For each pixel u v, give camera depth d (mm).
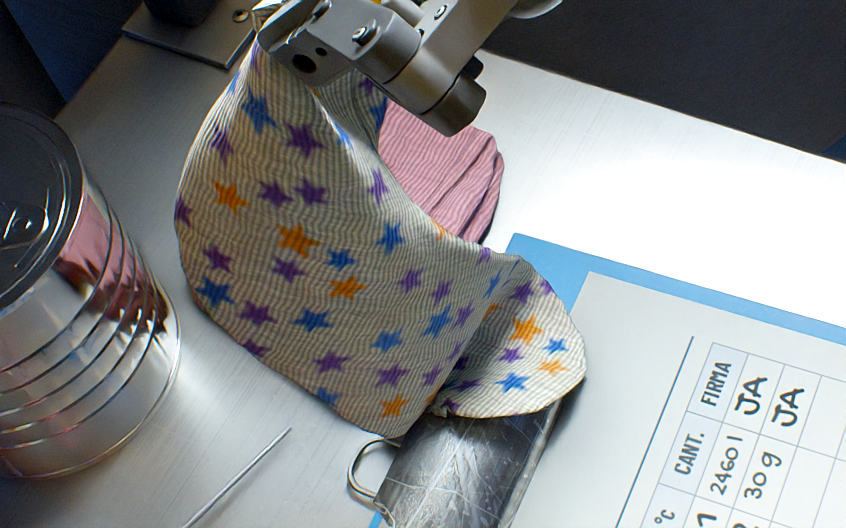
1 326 484
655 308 567
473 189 594
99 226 516
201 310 599
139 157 651
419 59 271
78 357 520
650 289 572
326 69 354
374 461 550
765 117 1125
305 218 414
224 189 416
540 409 540
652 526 517
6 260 493
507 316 567
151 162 648
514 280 556
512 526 524
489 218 599
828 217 586
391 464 520
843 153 1691
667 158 613
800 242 581
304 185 404
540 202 608
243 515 544
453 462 525
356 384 481
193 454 562
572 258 587
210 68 676
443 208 590
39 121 527
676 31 996
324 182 403
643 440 536
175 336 586
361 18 287
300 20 354
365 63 271
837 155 1691
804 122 1164
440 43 273
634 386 549
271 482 551
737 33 1027
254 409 570
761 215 590
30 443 541
